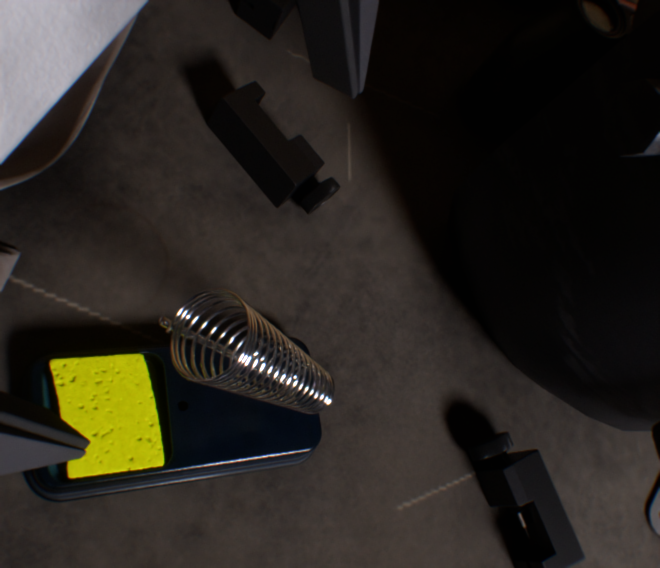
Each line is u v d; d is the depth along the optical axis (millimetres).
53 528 291
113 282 333
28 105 53
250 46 408
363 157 416
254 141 359
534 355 359
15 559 283
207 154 375
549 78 414
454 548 361
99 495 301
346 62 147
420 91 451
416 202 421
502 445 362
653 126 240
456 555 361
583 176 287
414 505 360
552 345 342
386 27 456
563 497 398
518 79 414
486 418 394
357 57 147
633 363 309
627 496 417
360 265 392
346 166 409
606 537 402
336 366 366
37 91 53
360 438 359
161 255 347
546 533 356
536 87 420
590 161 282
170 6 394
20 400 126
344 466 351
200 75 388
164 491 313
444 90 459
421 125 442
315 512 338
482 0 502
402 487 360
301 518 334
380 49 448
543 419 409
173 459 303
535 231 320
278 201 376
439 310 404
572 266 306
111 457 290
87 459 286
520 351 366
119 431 294
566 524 360
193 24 397
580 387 348
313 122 409
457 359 398
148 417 301
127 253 340
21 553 284
